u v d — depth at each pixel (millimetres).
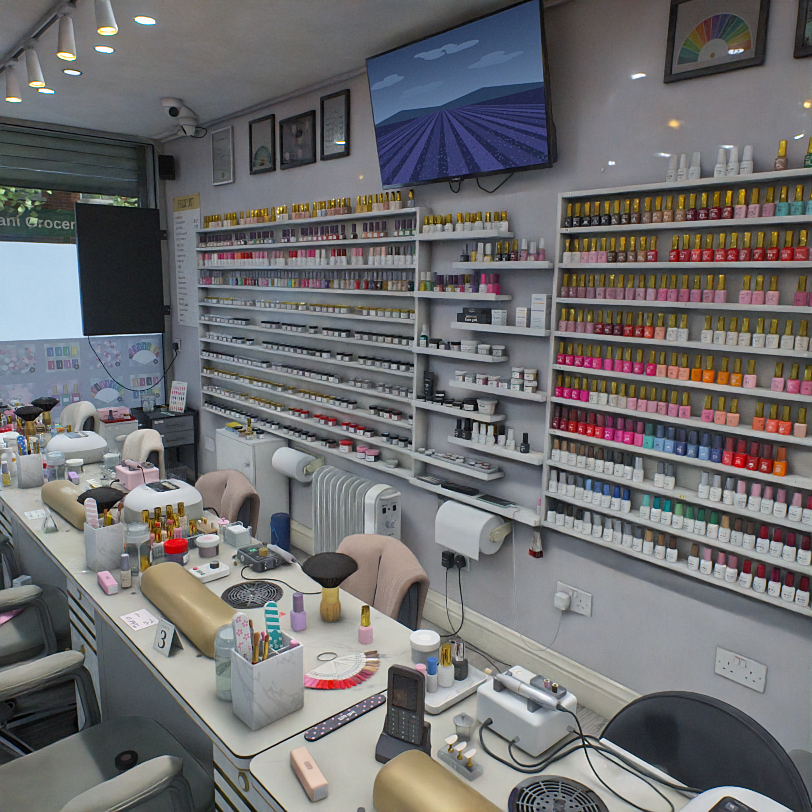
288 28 2594
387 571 1862
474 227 2582
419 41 2547
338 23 2535
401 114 2725
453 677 1297
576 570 2501
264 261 3796
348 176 3252
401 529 3244
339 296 3405
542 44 2177
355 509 3160
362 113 3125
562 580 2555
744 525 2019
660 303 2066
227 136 4061
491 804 934
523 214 2505
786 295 1864
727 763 1199
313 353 3544
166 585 1575
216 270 4367
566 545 2523
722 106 1940
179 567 1669
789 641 1962
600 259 2211
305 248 3584
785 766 1128
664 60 2050
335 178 3330
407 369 3015
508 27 2249
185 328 4827
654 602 2275
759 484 1927
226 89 3454
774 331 1846
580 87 2272
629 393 2197
